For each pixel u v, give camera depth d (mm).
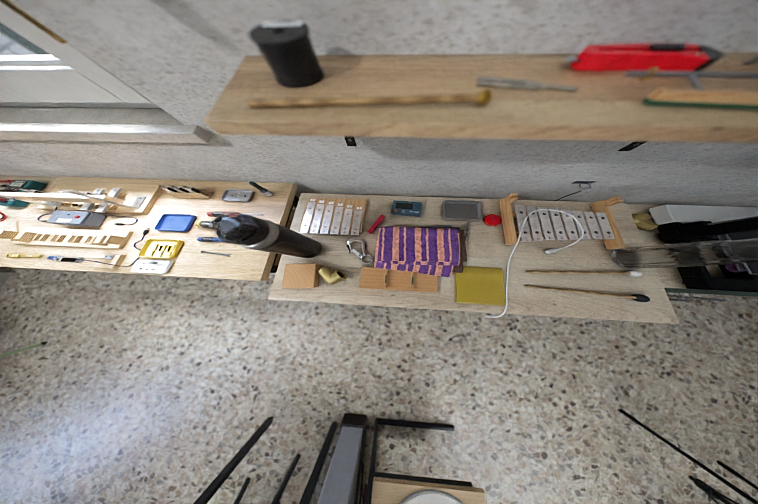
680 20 187
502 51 220
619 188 521
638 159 397
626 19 188
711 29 192
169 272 476
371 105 194
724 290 450
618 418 930
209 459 919
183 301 1206
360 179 546
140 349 1110
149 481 896
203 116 341
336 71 219
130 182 590
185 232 518
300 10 194
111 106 388
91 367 1082
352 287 448
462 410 960
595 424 924
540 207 473
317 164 479
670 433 904
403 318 1130
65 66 286
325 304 1173
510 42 211
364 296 440
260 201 549
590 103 186
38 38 247
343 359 1060
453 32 205
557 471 867
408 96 182
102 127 369
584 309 415
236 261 482
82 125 373
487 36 207
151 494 879
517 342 1065
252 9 195
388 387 1005
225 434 952
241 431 955
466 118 183
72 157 506
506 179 505
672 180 469
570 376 999
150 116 377
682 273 499
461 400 975
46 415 1004
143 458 927
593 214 462
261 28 179
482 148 388
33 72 293
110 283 1265
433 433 930
